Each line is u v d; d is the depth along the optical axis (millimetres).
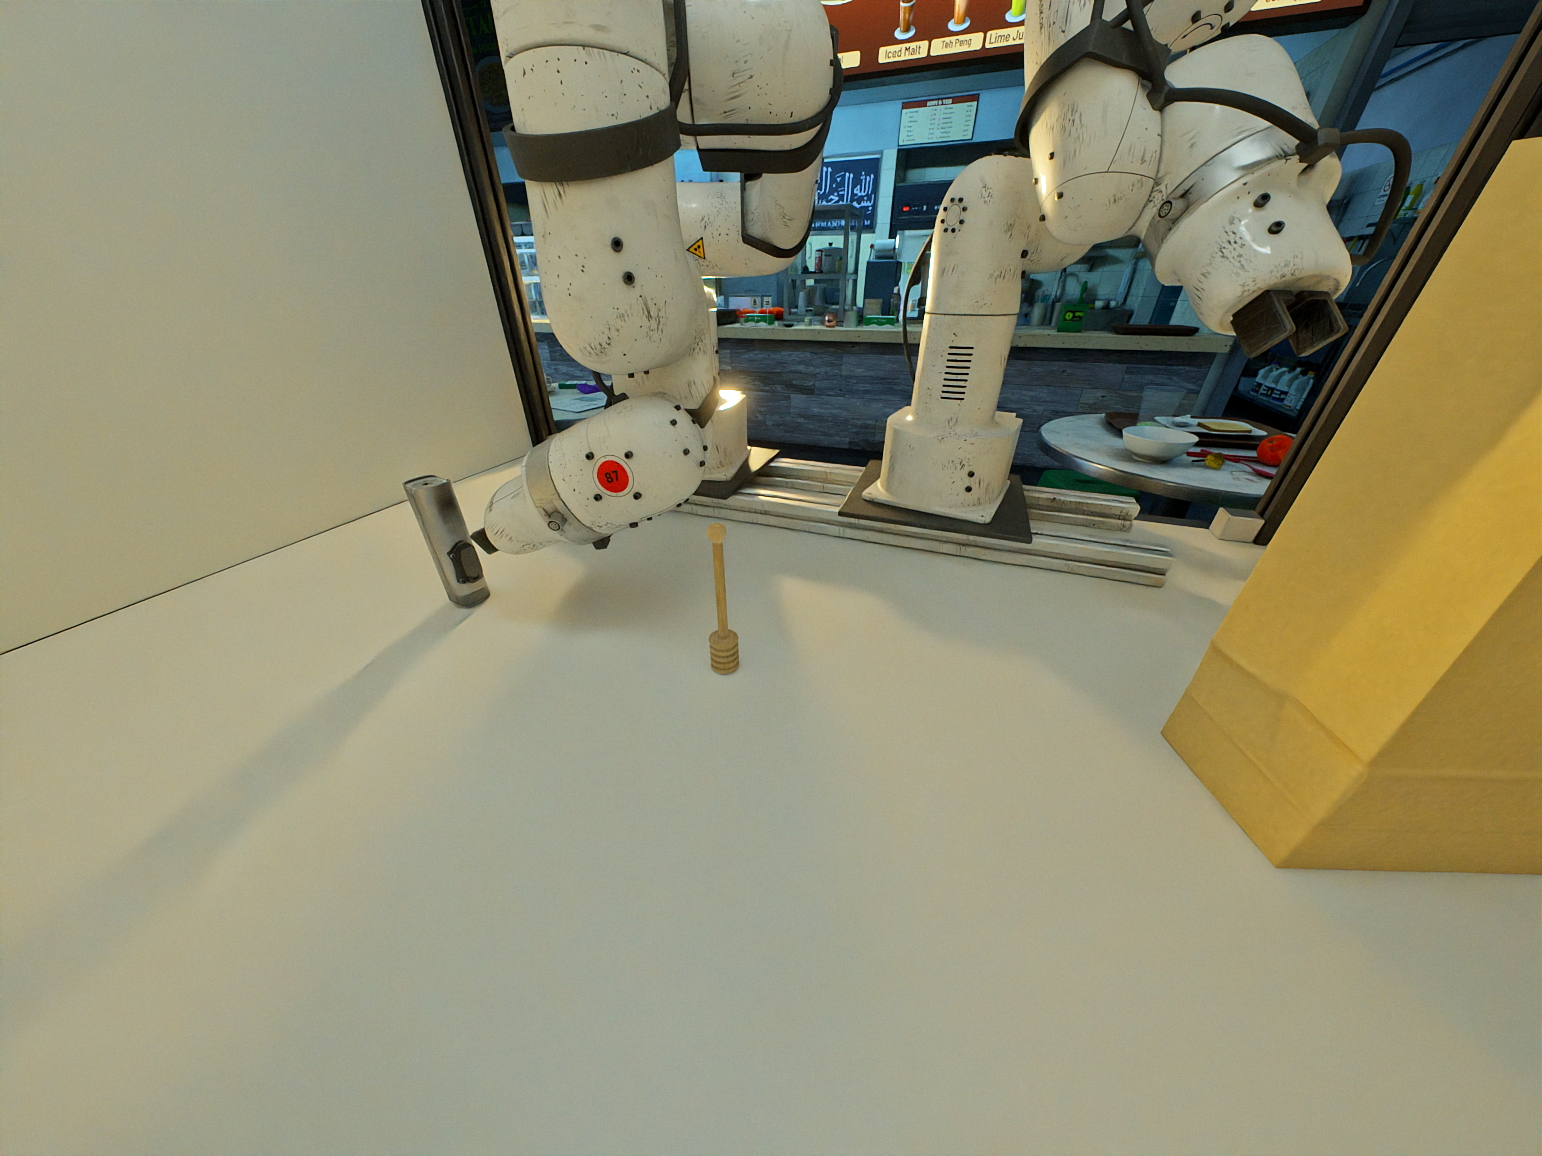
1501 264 162
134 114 375
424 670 346
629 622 393
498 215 640
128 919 211
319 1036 177
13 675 344
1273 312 249
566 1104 162
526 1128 158
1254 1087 165
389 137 532
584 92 219
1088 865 228
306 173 474
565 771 273
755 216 462
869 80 2759
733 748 286
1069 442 1321
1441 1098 162
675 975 192
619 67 220
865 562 475
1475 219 164
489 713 311
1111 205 285
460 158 603
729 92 289
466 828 245
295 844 239
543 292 266
